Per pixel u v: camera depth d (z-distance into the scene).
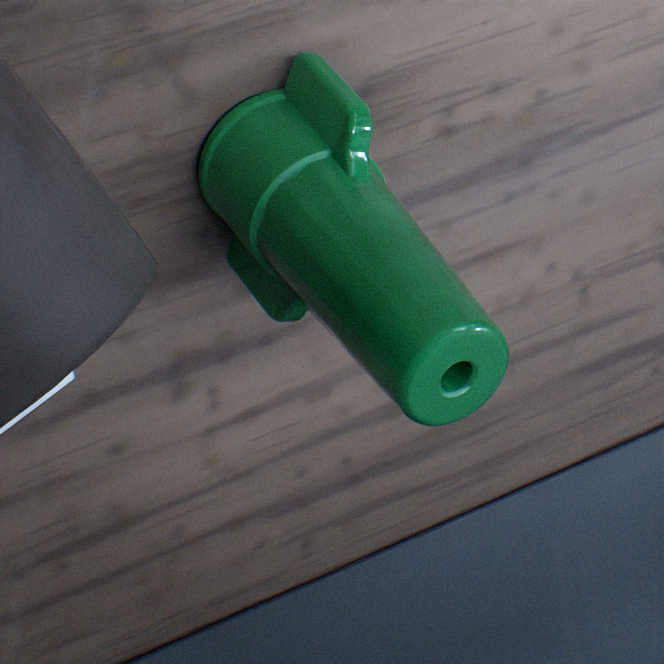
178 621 0.196
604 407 0.215
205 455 0.186
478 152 0.185
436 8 0.173
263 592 0.200
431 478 0.205
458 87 0.179
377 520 0.204
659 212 0.203
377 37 0.171
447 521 0.210
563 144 0.190
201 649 0.195
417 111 0.178
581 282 0.202
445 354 0.145
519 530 0.208
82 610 0.188
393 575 0.203
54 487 0.178
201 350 0.179
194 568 0.193
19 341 0.121
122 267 0.128
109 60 0.157
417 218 0.185
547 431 0.212
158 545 0.189
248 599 0.200
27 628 0.185
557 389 0.209
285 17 0.164
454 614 0.199
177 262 0.172
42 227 0.120
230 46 0.163
